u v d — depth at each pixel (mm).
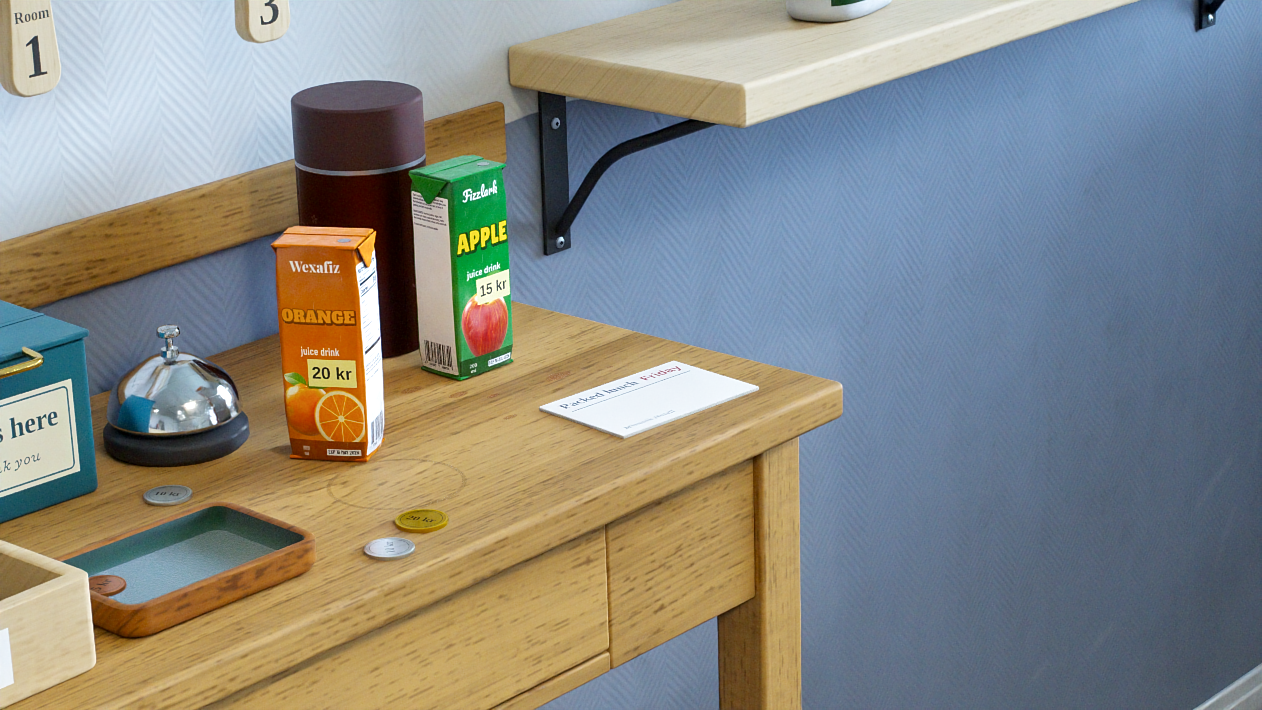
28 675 1215
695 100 1736
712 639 2133
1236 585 2779
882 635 2311
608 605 1498
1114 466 2548
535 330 1684
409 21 1763
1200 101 2539
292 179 1700
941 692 2398
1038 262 2383
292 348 1466
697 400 1552
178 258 1643
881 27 1853
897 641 2330
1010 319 2366
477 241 1583
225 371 1513
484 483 1448
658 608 1529
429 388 1590
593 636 1488
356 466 1476
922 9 1903
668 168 1985
